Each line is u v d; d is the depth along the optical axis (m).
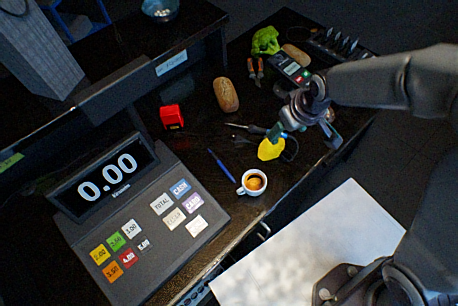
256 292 0.720
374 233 0.780
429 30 2.396
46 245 0.713
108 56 0.776
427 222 0.317
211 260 0.672
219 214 0.695
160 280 0.628
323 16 2.582
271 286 0.725
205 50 1.038
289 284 0.725
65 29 1.892
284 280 0.731
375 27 2.459
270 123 0.873
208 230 0.678
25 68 0.617
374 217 0.803
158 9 0.848
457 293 0.318
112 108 0.557
